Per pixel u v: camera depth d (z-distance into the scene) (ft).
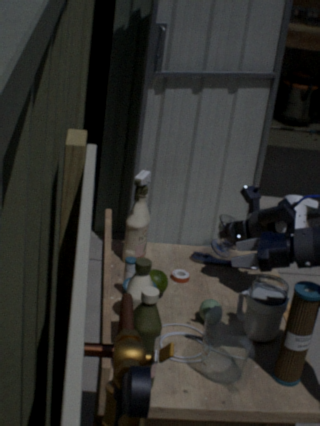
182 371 5.399
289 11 11.345
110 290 5.694
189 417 5.075
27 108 1.930
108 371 4.840
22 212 2.069
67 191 3.808
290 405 5.171
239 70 11.617
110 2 19.980
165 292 6.374
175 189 12.157
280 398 5.233
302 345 5.202
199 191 12.377
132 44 11.652
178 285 6.506
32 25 1.589
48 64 2.507
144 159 11.644
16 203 2.042
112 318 5.917
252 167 12.601
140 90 12.063
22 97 1.485
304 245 4.959
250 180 12.715
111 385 4.482
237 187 12.669
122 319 3.920
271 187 15.996
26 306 2.928
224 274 6.778
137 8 11.387
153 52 10.739
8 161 1.966
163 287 6.178
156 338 4.934
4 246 2.081
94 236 12.994
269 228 6.057
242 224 6.280
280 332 6.016
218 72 11.349
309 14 19.792
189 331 5.882
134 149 11.485
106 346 4.348
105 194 12.835
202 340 5.789
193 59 11.163
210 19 10.991
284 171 16.963
